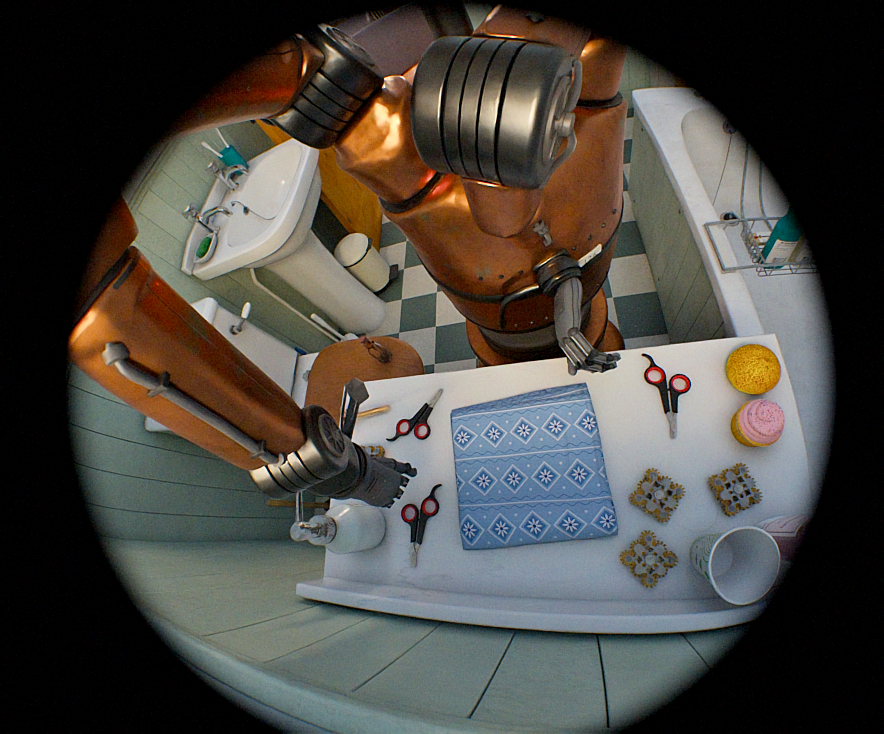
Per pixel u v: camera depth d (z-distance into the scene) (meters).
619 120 0.380
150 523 0.843
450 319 1.605
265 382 0.239
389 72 2.049
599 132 0.367
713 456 0.414
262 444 0.220
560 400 0.498
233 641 0.296
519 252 0.445
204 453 1.046
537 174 0.211
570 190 0.387
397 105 0.336
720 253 0.722
